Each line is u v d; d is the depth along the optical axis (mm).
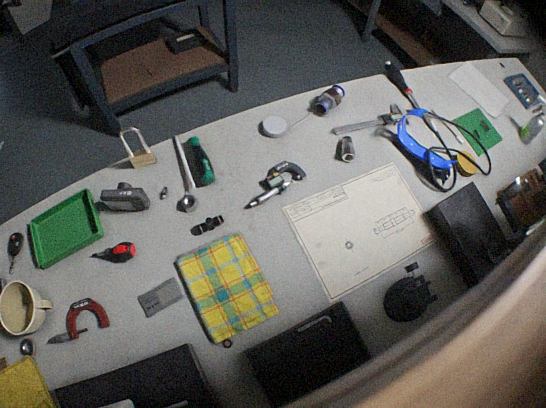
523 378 60
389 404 51
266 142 697
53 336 554
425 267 599
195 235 626
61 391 477
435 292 581
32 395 501
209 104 1857
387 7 2049
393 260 604
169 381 493
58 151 1773
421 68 807
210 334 554
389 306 560
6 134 1860
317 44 2073
